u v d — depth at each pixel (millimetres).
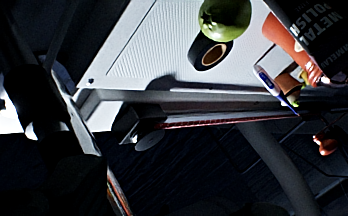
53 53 366
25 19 355
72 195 81
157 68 474
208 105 722
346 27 347
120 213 338
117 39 386
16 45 284
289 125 4108
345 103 1607
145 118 535
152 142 568
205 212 1920
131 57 423
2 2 314
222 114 750
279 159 1300
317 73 482
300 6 360
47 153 242
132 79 464
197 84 583
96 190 93
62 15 343
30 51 292
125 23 373
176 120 633
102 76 423
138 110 537
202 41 464
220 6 378
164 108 619
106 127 557
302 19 358
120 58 413
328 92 1172
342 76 477
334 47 347
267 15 528
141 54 429
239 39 538
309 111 1206
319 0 361
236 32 396
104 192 102
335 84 487
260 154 1348
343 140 1197
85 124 400
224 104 768
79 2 375
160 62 467
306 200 1244
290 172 1277
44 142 244
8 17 303
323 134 499
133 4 358
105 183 103
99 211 98
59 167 94
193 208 1950
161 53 451
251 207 104
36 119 249
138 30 391
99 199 97
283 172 1285
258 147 1345
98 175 96
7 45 282
